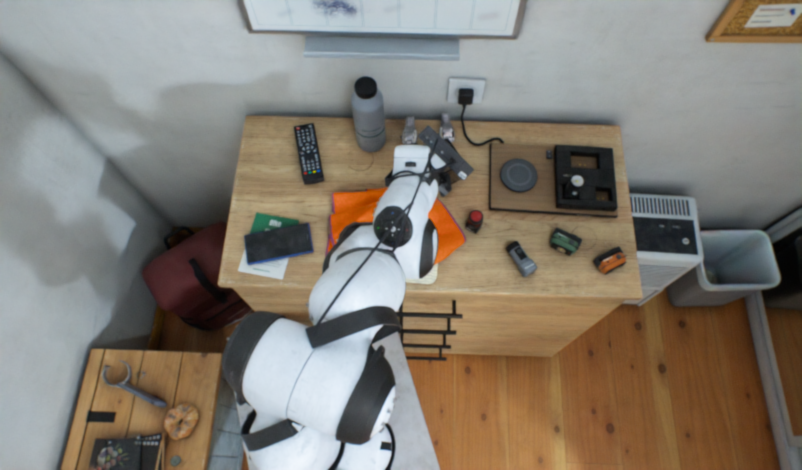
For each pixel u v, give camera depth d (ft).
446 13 3.574
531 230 4.251
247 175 4.450
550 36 3.784
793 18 3.516
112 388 5.125
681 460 6.219
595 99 4.402
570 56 3.958
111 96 4.602
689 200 5.530
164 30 3.869
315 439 2.291
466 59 4.029
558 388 6.524
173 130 5.044
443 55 3.699
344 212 4.303
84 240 5.231
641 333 6.756
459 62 4.062
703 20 3.604
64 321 4.969
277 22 3.703
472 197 4.359
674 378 6.553
